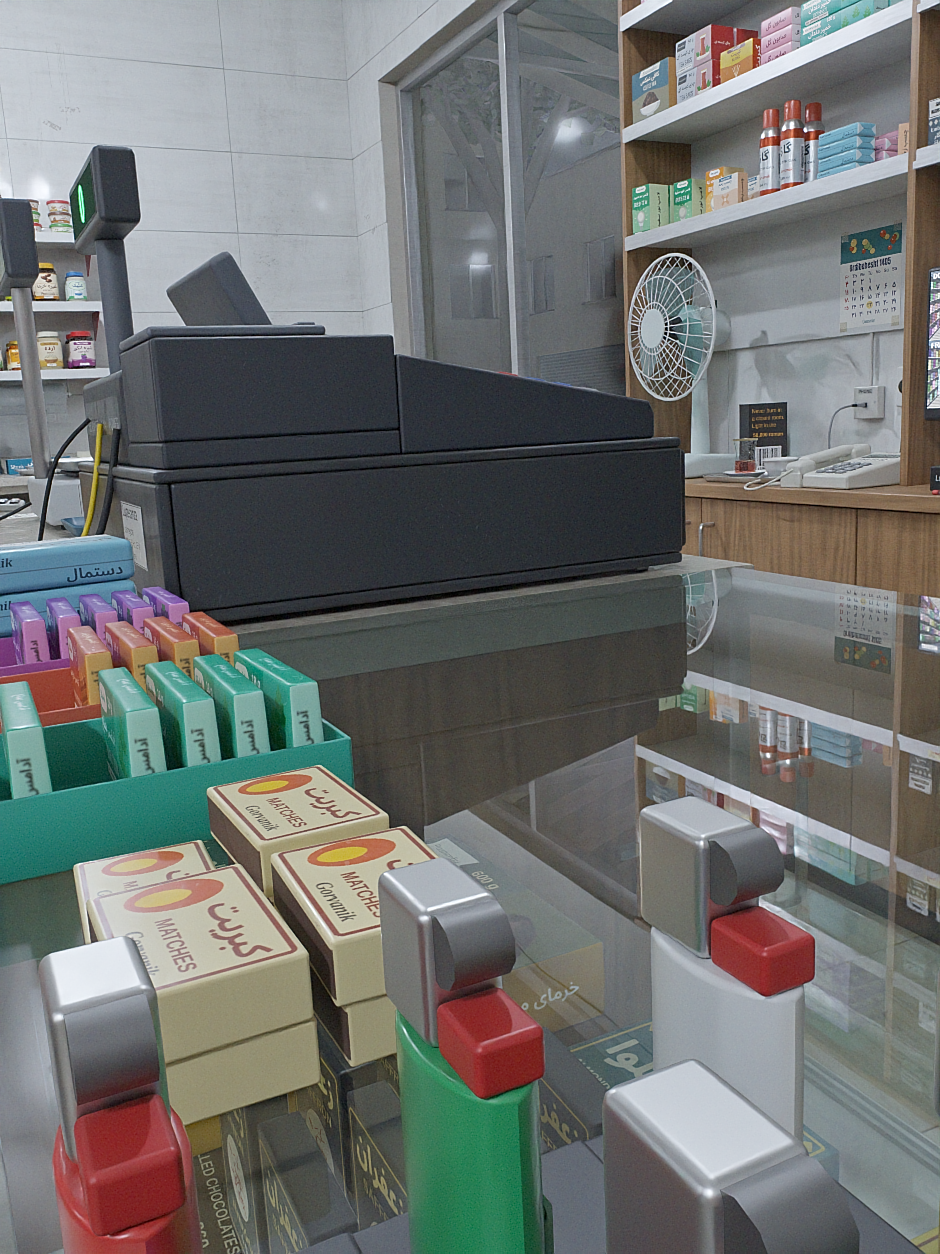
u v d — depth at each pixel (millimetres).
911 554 1901
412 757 775
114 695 361
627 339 2781
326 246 4867
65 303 4197
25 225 1514
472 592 817
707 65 2398
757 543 2260
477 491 787
